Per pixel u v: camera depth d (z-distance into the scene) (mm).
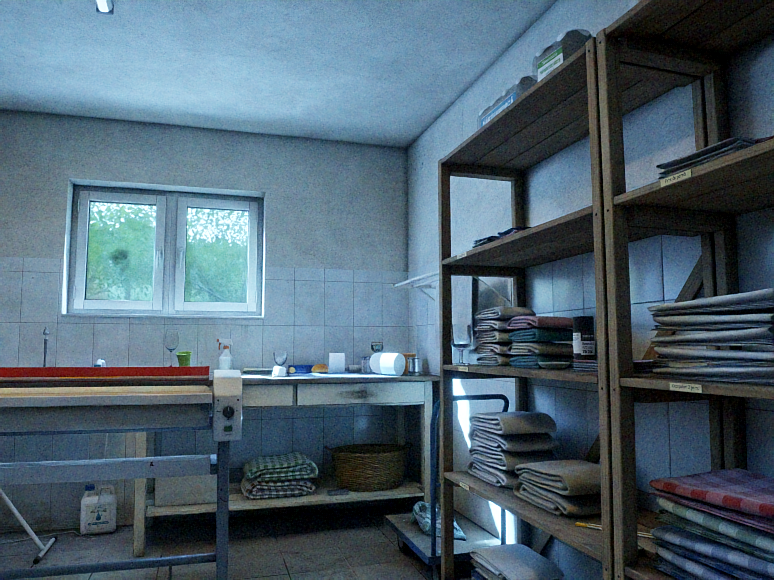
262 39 2674
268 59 2864
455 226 3314
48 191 3459
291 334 3820
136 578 2629
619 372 1371
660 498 1313
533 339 1956
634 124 1914
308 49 2769
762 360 1092
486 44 2723
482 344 2335
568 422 2231
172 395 1879
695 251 1659
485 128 2084
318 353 3862
